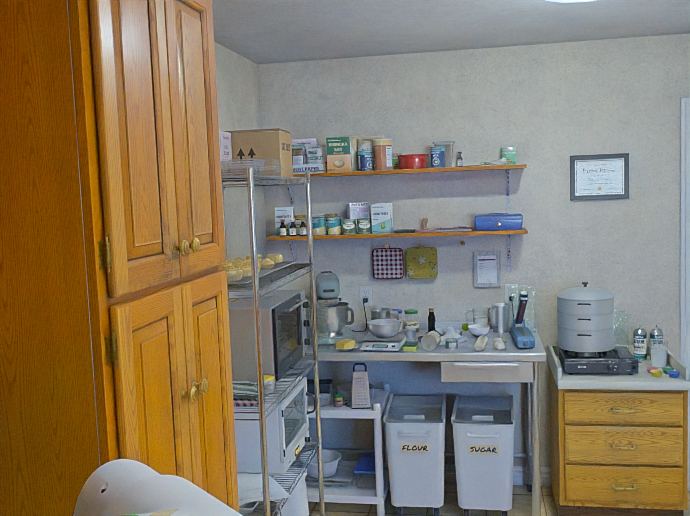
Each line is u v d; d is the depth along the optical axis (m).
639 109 3.907
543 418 4.151
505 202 4.076
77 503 0.757
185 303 1.558
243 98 3.987
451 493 4.119
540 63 3.974
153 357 1.404
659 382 3.475
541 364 4.125
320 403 3.855
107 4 1.257
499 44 3.929
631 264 3.988
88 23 1.233
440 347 3.711
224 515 0.633
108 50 1.257
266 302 3.097
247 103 4.054
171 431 1.477
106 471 0.768
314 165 4.056
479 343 3.605
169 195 1.490
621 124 3.930
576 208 4.012
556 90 3.973
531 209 4.055
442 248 4.163
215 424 1.717
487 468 3.646
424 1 2.947
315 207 4.272
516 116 4.023
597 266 4.021
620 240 3.987
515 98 4.015
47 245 1.254
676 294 3.961
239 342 2.980
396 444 3.710
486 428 3.619
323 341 3.844
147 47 1.408
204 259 1.670
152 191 1.416
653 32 3.766
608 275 4.015
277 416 3.051
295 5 2.930
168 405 1.466
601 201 3.985
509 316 4.131
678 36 3.839
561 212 4.028
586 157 3.957
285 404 3.104
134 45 1.355
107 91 1.251
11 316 1.279
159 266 1.437
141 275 1.360
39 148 1.239
